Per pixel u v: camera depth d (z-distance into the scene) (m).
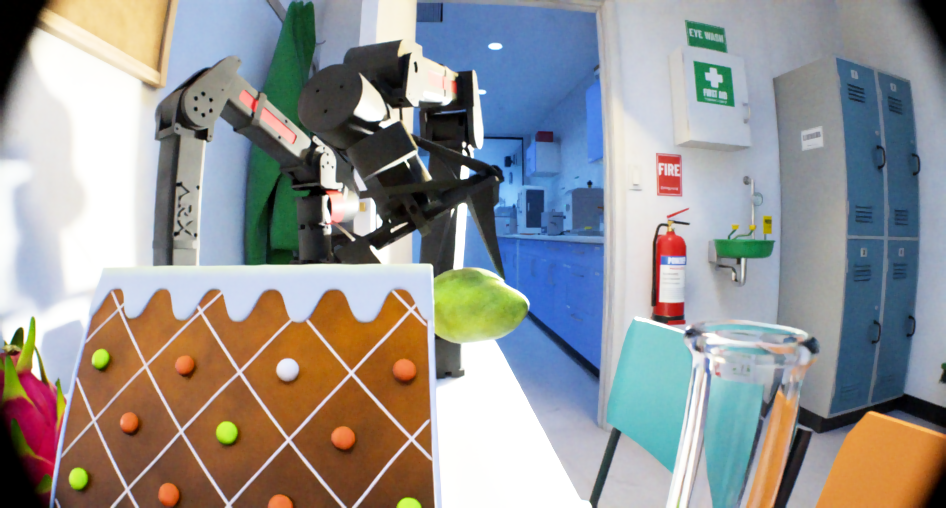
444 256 0.602
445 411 0.493
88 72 0.467
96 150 0.510
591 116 3.450
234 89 0.525
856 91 1.707
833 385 1.631
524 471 0.355
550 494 0.317
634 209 1.953
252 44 1.064
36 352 0.222
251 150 1.077
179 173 0.460
